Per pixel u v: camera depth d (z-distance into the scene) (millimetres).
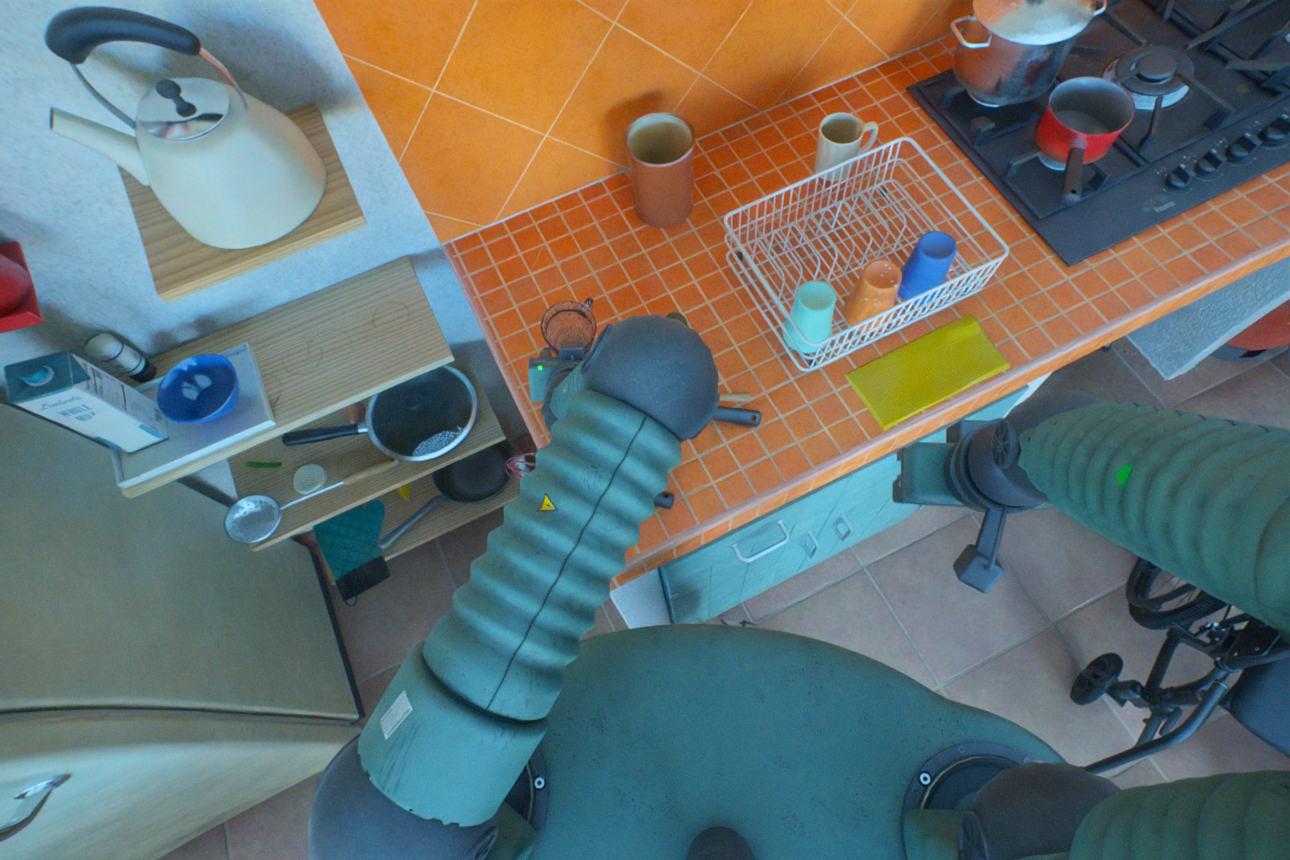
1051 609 1925
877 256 1249
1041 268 1255
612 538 427
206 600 1384
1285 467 240
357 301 1286
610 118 1267
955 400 1159
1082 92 1283
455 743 387
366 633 1973
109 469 1290
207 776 1326
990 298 1234
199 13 877
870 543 2015
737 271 1280
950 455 544
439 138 1144
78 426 1083
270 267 1213
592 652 576
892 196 1306
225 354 1240
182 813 1460
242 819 1802
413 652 423
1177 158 1327
